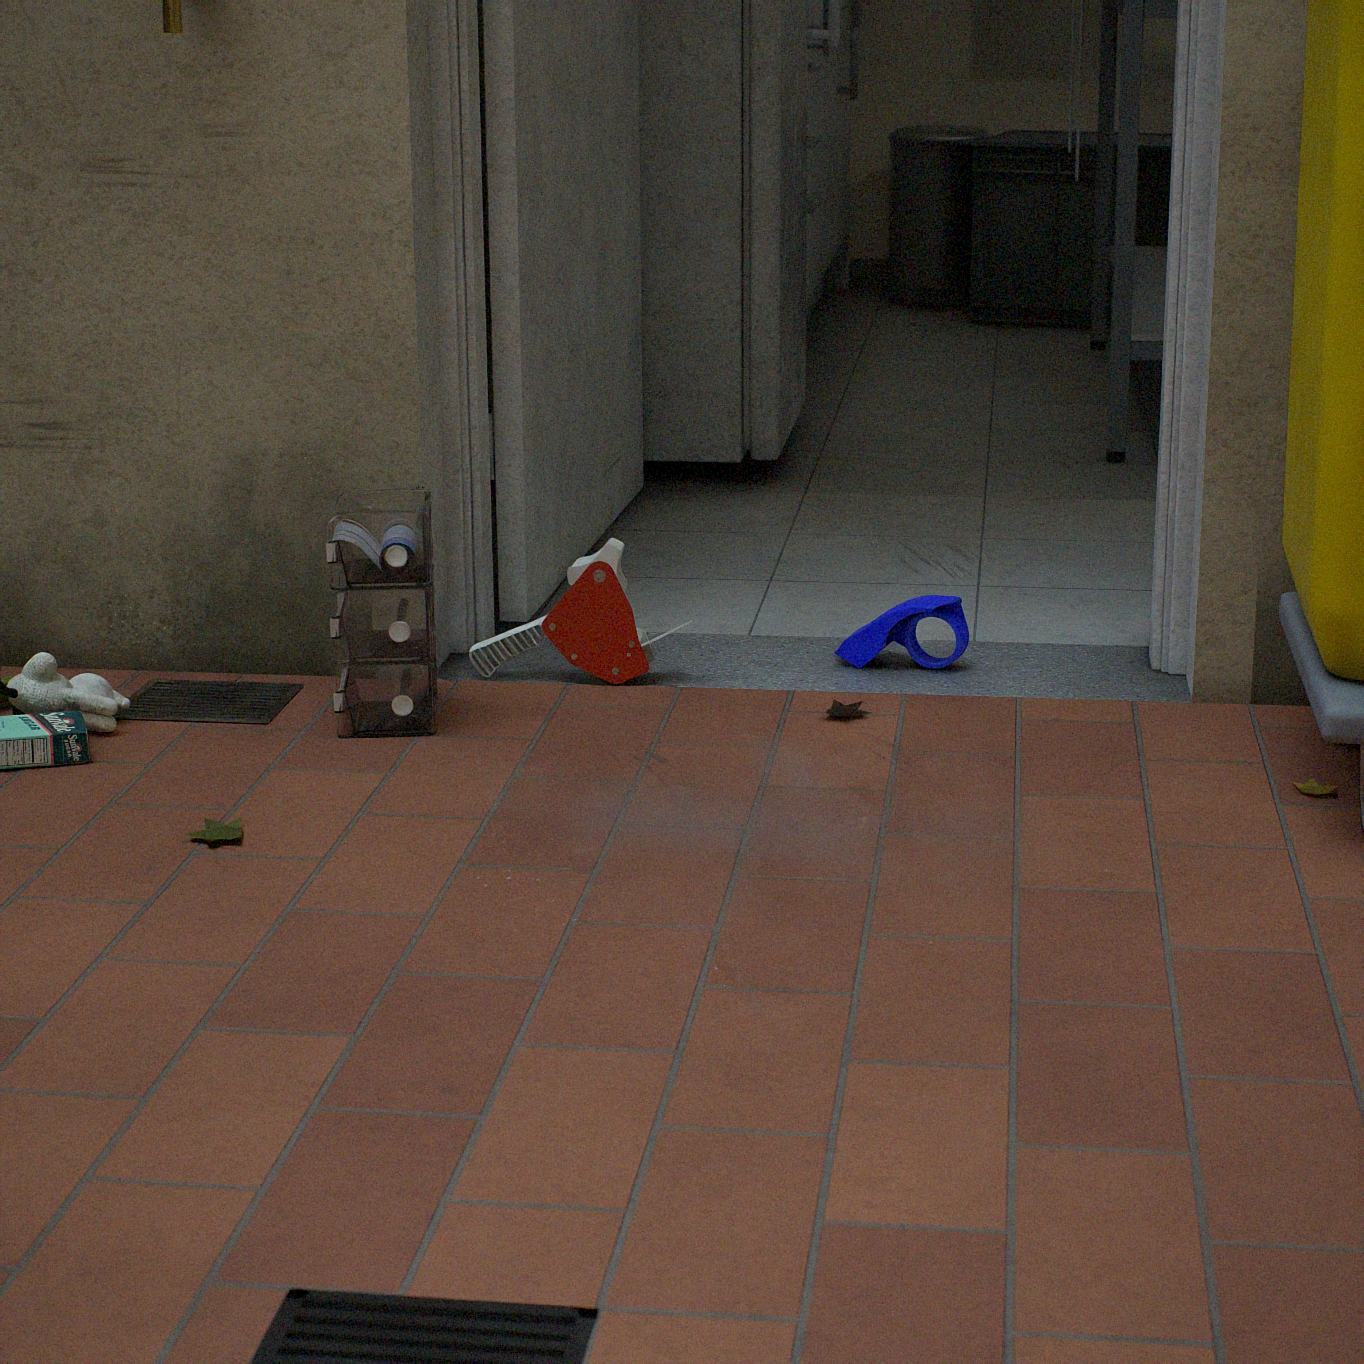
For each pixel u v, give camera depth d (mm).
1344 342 2485
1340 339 2488
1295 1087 2069
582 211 3693
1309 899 2469
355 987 2281
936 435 4737
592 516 3859
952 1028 2187
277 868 2573
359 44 3001
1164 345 3151
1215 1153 1959
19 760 2874
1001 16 6427
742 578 3706
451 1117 2030
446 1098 2063
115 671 3264
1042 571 3734
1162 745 2937
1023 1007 2228
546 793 2791
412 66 3024
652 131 4188
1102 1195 1896
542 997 2257
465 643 3325
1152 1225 1851
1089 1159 1951
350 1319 1734
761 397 4291
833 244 6065
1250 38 2868
